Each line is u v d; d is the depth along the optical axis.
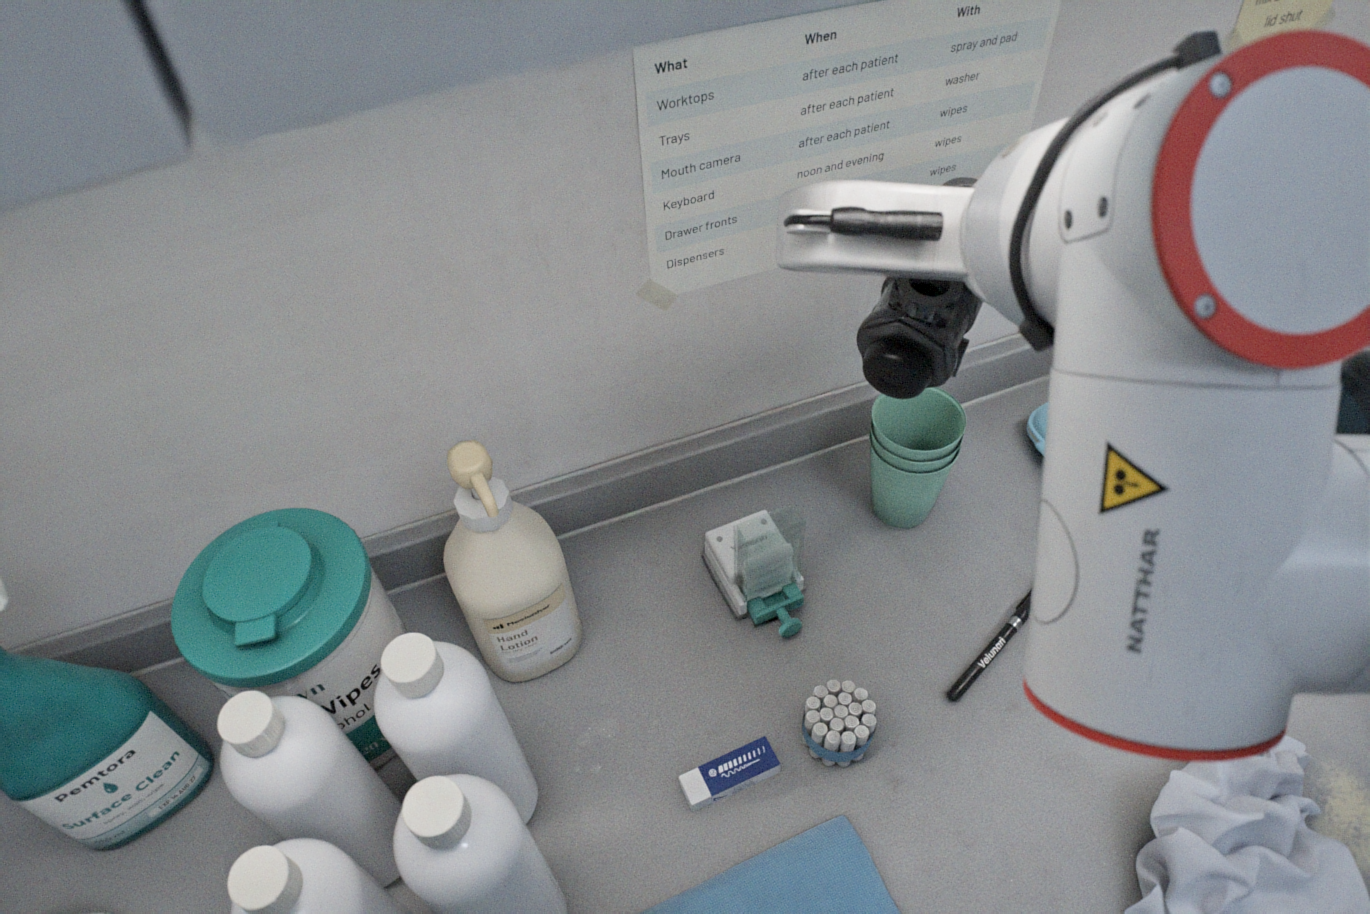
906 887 0.540
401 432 0.622
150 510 0.589
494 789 0.427
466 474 0.514
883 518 0.721
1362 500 0.223
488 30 0.139
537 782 0.600
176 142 0.133
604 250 0.575
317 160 0.466
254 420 0.570
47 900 0.554
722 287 0.633
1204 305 0.201
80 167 0.129
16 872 0.567
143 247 0.463
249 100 0.133
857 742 0.573
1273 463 0.214
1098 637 0.240
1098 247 0.228
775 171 0.576
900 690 0.629
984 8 0.540
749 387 0.718
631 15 0.146
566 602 0.612
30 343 0.475
